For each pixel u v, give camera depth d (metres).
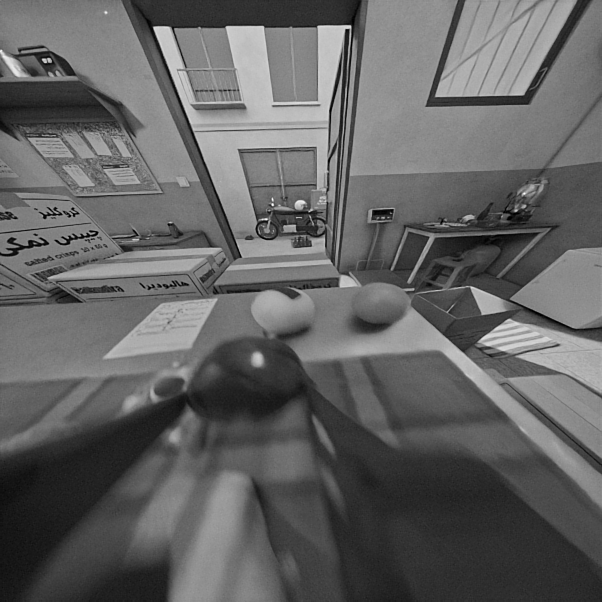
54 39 0.930
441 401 0.153
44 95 0.983
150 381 0.168
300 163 3.623
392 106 1.196
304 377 0.106
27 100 1.021
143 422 0.070
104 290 0.412
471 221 1.586
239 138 3.230
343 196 1.593
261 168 3.640
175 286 0.420
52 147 1.222
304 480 0.113
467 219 1.657
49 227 0.418
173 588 0.076
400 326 0.244
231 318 0.276
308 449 0.127
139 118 1.158
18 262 0.366
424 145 1.363
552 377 0.508
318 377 0.178
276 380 0.082
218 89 4.595
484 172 1.528
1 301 0.400
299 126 3.155
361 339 0.225
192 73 4.380
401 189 1.583
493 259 1.823
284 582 0.078
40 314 0.307
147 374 0.188
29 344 0.239
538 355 1.030
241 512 0.095
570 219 1.428
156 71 1.026
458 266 1.343
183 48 4.111
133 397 0.155
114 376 0.188
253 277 0.444
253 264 0.536
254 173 3.695
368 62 1.054
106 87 1.056
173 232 1.410
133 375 0.188
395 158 1.411
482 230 1.468
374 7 0.925
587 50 1.077
